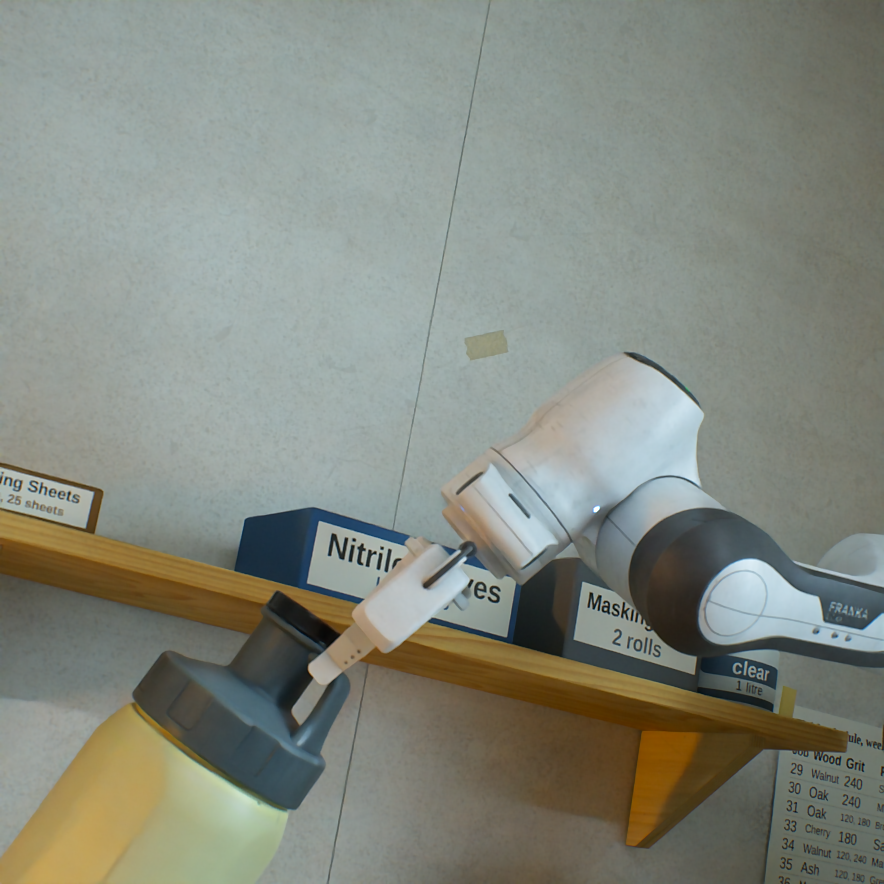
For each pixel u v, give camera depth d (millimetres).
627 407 1161
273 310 1519
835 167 1916
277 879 1452
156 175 1475
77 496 1215
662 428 1168
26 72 1425
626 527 1182
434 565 1097
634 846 1639
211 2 1525
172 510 1444
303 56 1568
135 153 1468
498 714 1590
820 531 1834
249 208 1519
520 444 1173
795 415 1836
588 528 1203
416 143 1622
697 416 1185
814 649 1202
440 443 1594
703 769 1579
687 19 1826
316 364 1535
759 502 1793
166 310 1464
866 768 1823
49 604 1378
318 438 1526
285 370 1518
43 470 1389
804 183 1887
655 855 1664
